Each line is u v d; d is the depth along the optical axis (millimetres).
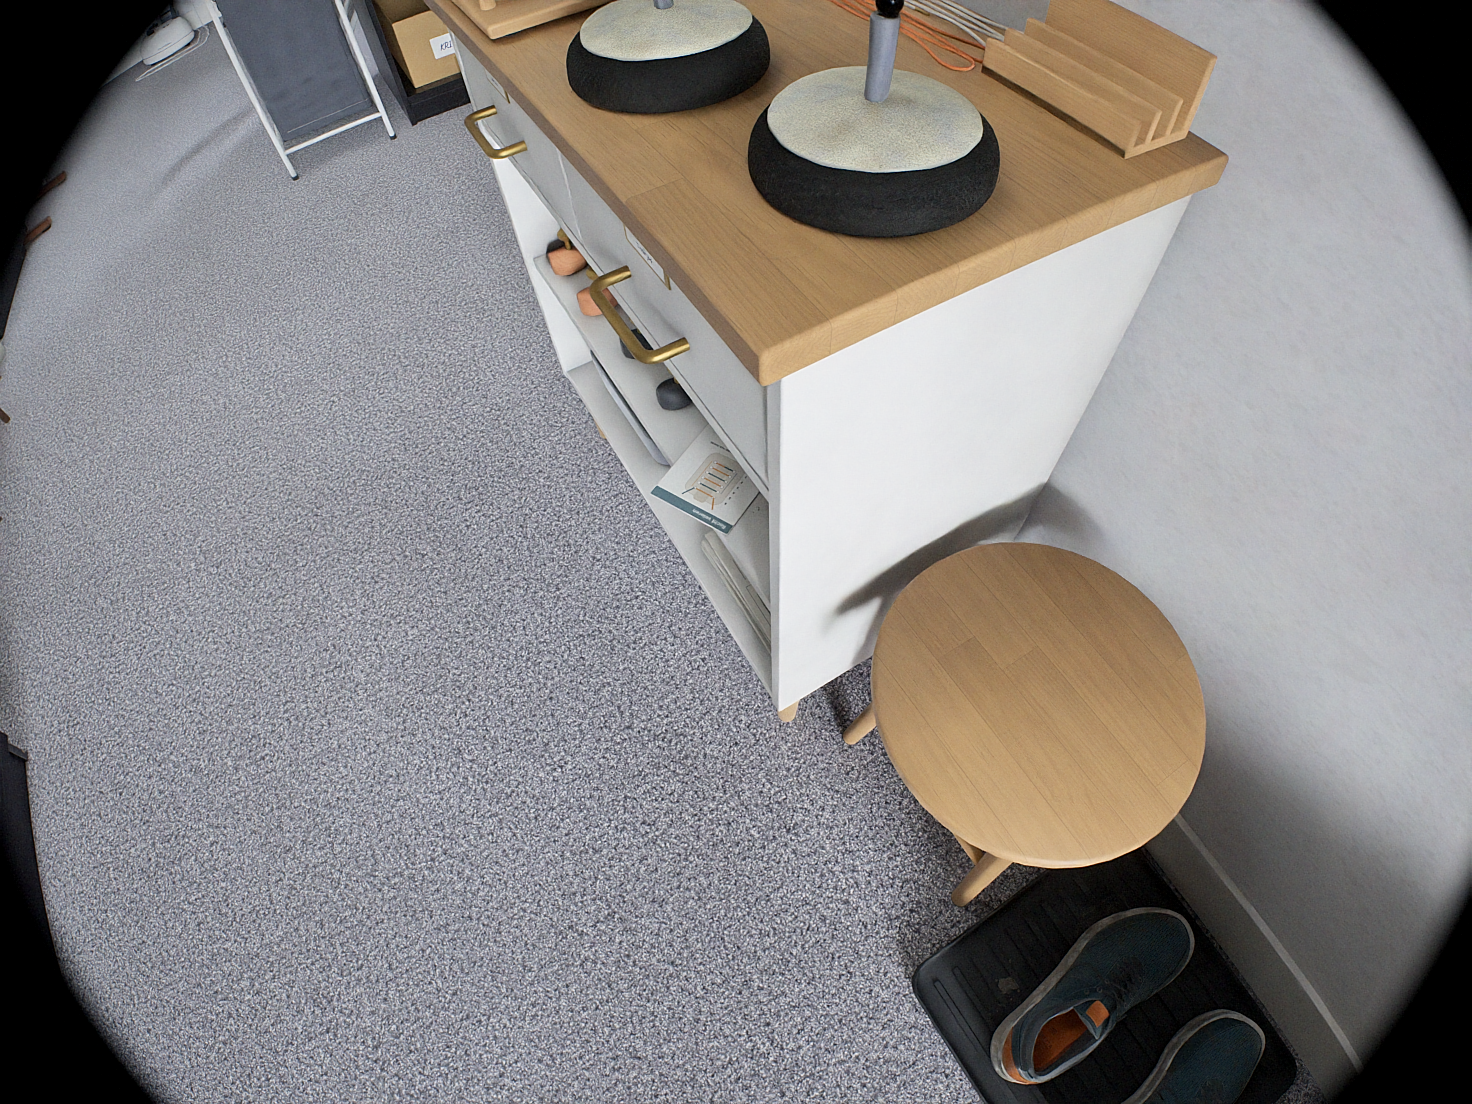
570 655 1106
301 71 1707
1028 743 592
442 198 1778
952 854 935
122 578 1219
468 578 1186
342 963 887
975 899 904
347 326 1536
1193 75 395
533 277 1018
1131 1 432
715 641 1108
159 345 1560
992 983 845
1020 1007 815
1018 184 402
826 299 355
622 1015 852
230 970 879
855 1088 800
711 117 453
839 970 870
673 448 803
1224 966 819
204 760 1036
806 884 925
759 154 388
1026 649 635
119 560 1241
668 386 815
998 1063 768
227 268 1698
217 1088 795
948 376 470
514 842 966
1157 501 652
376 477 1307
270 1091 799
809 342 347
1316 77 350
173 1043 821
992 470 646
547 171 632
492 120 746
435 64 1938
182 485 1326
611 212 515
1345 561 496
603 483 1275
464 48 699
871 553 642
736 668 1083
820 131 369
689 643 1108
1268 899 741
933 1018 816
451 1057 829
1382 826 552
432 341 1490
